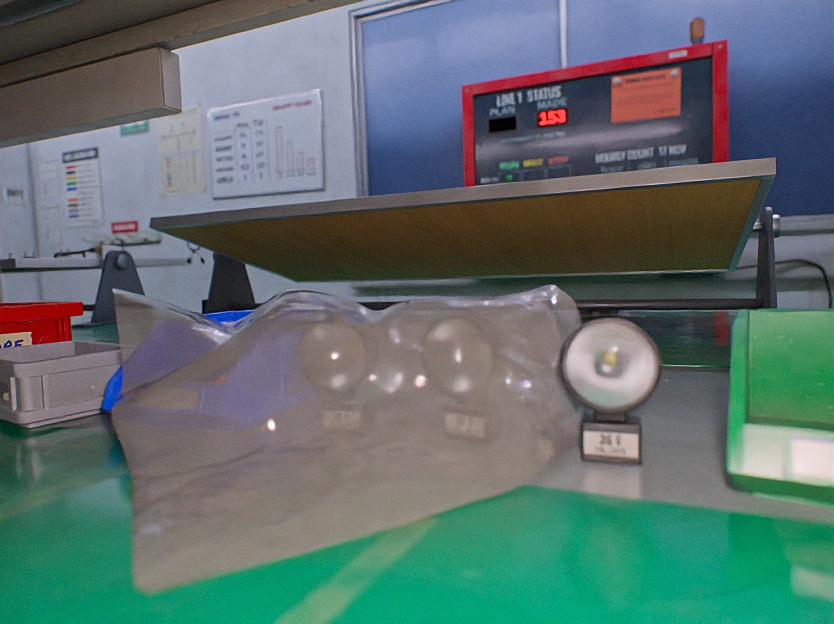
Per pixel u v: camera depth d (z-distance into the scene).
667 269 1.069
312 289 3.587
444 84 3.214
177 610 0.184
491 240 0.965
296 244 1.081
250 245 1.112
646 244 0.926
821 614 0.170
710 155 2.544
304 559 0.214
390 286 3.319
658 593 0.184
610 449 0.305
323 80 3.442
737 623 0.167
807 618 0.169
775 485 0.240
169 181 4.012
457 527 0.235
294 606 0.184
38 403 0.420
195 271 3.978
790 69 2.516
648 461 0.307
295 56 3.510
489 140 2.951
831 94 2.463
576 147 2.777
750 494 0.260
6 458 0.350
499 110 2.918
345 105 3.393
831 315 0.339
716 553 0.207
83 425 0.426
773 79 2.545
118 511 0.264
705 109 2.538
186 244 3.994
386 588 0.192
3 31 0.863
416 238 0.985
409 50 3.286
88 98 0.901
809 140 2.507
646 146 2.648
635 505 0.250
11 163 4.490
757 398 0.362
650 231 0.860
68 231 4.493
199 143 3.874
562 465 0.306
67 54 0.917
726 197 0.712
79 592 0.197
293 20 3.497
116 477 0.309
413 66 3.283
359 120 3.411
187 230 1.038
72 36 0.889
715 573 0.194
